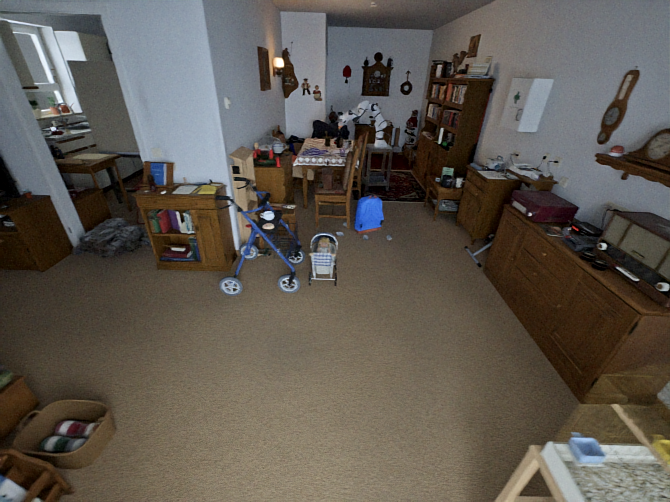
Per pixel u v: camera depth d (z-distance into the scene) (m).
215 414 1.721
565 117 2.630
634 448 0.826
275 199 3.414
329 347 2.170
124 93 2.444
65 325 2.278
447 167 4.010
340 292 2.724
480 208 3.351
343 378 1.951
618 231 1.752
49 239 2.903
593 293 1.773
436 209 4.053
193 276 2.869
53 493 1.291
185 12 2.188
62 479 1.329
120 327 2.277
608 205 2.181
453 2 4.046
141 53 2.317
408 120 7.158
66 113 4.652
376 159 7.134
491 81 3.854
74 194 3.208
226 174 2.785
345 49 6.587
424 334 2.308
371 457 1.551
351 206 4.528
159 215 2.700
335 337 2.254
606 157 1.998
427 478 1.477
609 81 2.215
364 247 3.454
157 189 2.618
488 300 2.688
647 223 1.627
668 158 1.661
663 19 1.859
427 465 1.527
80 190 3.371
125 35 2.261
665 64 1.840
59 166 3.356
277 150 3.466
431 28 6.196
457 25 5.100
